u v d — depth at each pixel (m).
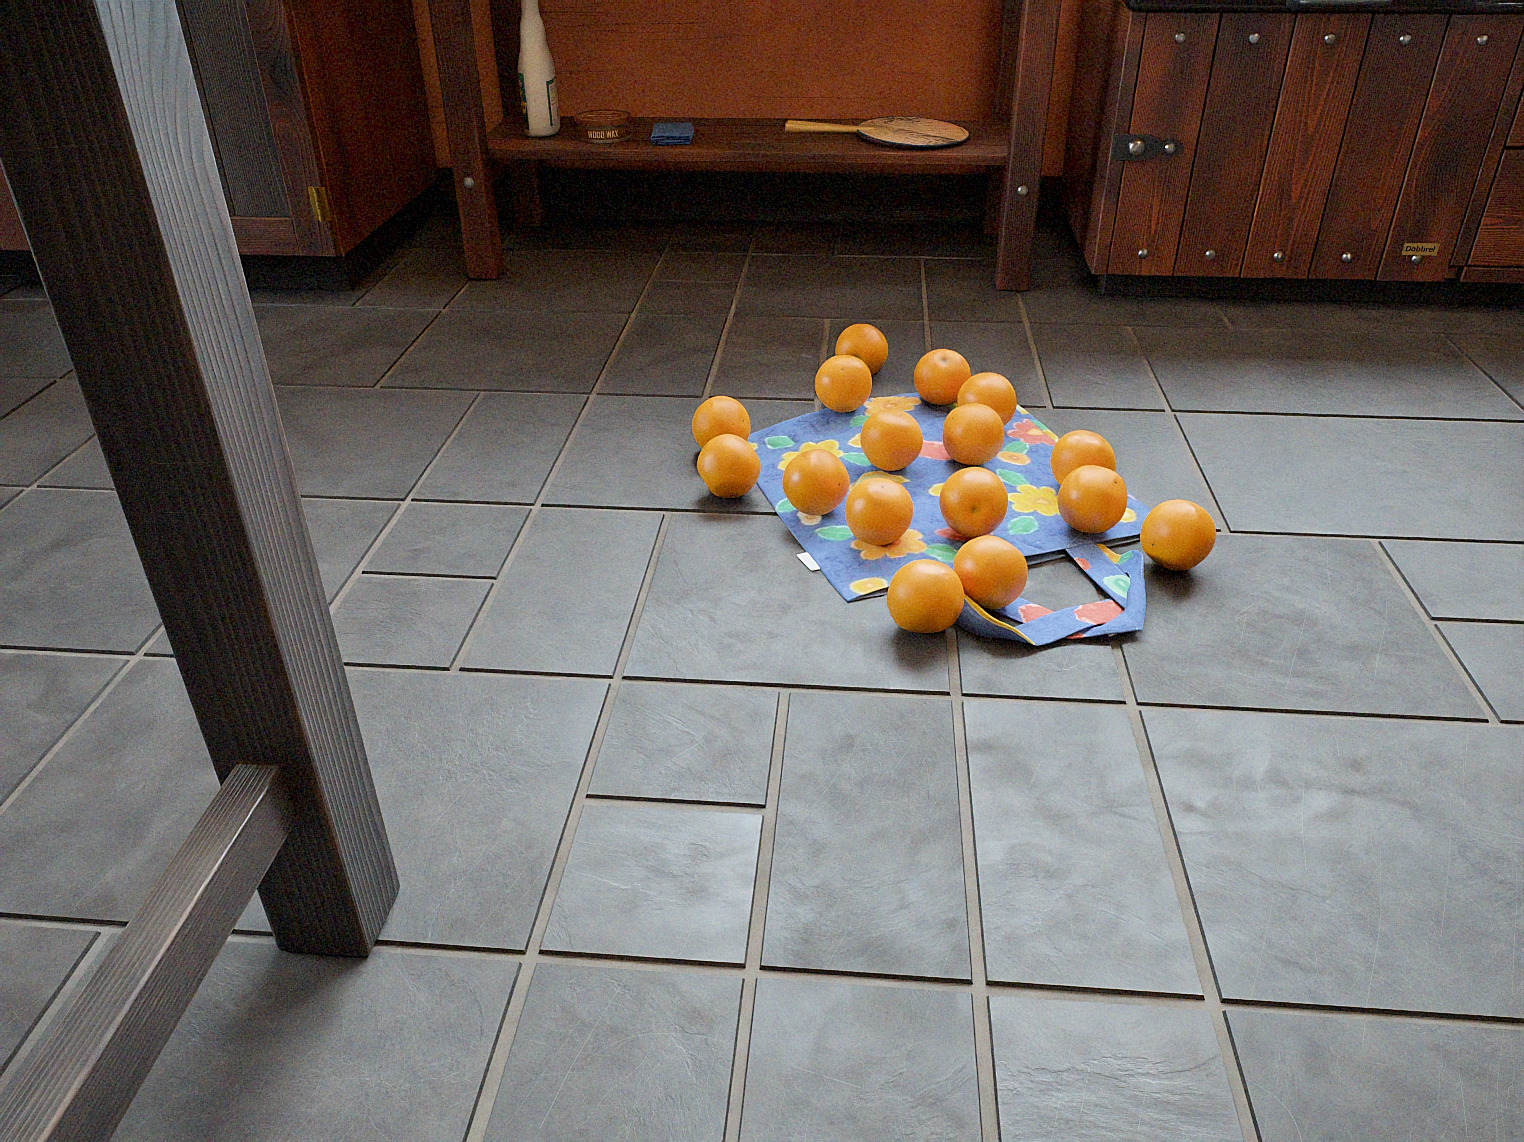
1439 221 1.691
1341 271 1.743
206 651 0.646
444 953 0.790
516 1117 0.686
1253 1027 0.732
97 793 0.919
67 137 0.496
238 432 0.590
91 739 0.974
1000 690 1.017
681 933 0.799
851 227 2.164
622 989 0.761
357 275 1.917
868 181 2.141
